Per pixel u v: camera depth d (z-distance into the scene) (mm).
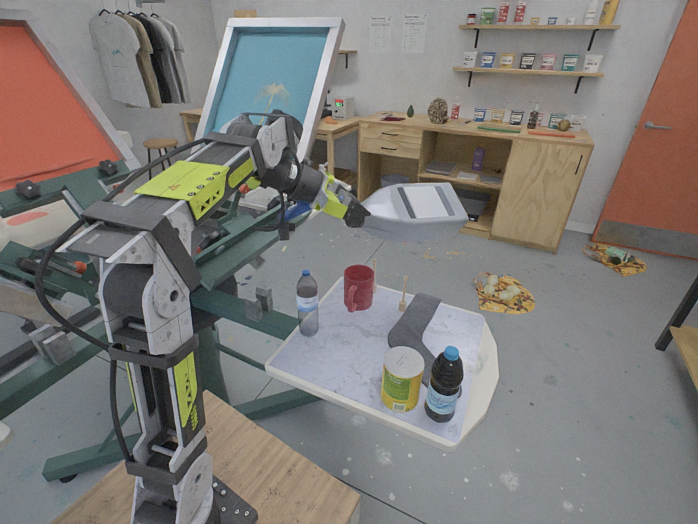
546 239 2876
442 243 3043
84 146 1238
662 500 1339
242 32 1420
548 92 2914
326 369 770
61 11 2663
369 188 3656
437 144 3448
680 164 2610
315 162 4169
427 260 2798
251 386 1748
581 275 2653
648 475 1417
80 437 1509
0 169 1043
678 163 2612
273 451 612
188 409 407
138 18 2795
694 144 2527
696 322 2218
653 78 2608
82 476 1375
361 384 738
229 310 1030
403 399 662
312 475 579
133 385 403
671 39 2478
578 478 1402
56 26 2656
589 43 2660
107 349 370
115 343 378
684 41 2309
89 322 2120
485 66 2892
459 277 2601
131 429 1544
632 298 2420
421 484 1372
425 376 751
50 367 838
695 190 2647
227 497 536
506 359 1928
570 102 2882
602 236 3041
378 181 3860
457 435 645
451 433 649
